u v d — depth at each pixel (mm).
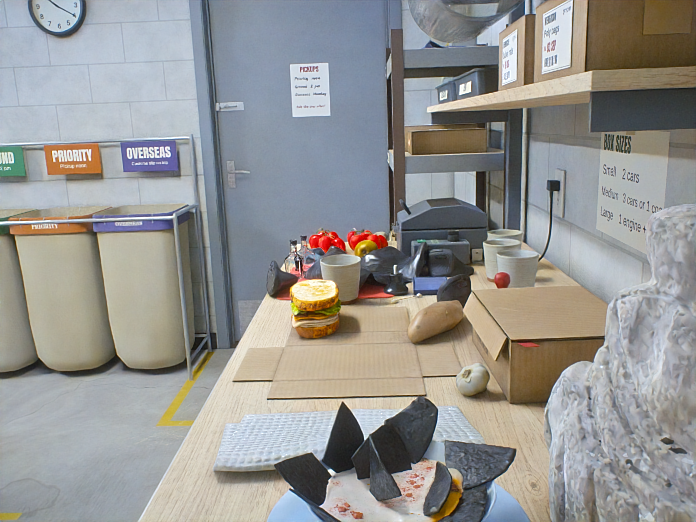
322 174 3640
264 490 671
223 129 3599
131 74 3442
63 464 2525
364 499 567
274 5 3448
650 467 492
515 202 1929
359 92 3536
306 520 605
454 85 1491
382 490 557
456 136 2038
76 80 3457
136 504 2237
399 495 532
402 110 1981
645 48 646
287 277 1433
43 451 2634
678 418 472
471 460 595
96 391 3222
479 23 1456
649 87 531
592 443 537
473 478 572
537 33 811
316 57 3501
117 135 3515
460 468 589
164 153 3463
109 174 3564
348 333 1149
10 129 3524
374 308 1293
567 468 554
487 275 1486
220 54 3511
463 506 534
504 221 2048
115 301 3257
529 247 1848
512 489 655
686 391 465
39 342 3335
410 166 2020
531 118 1856
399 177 2026
